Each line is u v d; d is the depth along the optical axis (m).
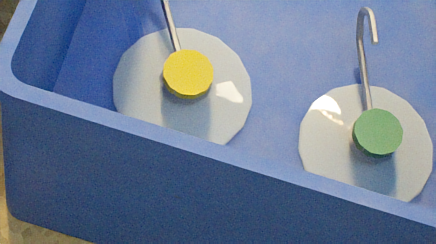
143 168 0.276
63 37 0.342
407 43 0.384
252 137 0.364
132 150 0.267
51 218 0.333
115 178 0.287
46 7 0.285
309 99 0.372
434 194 0.366
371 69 0.379
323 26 0.382
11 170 0.305
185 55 0.353
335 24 0.383
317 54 0.378
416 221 0.256
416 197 0.365
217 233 0.305
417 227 0.259
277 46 0.377
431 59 0.384
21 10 0.264
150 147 0.258
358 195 0.256
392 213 0.256
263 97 0.369
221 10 0.378
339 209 0.262
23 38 0.264
